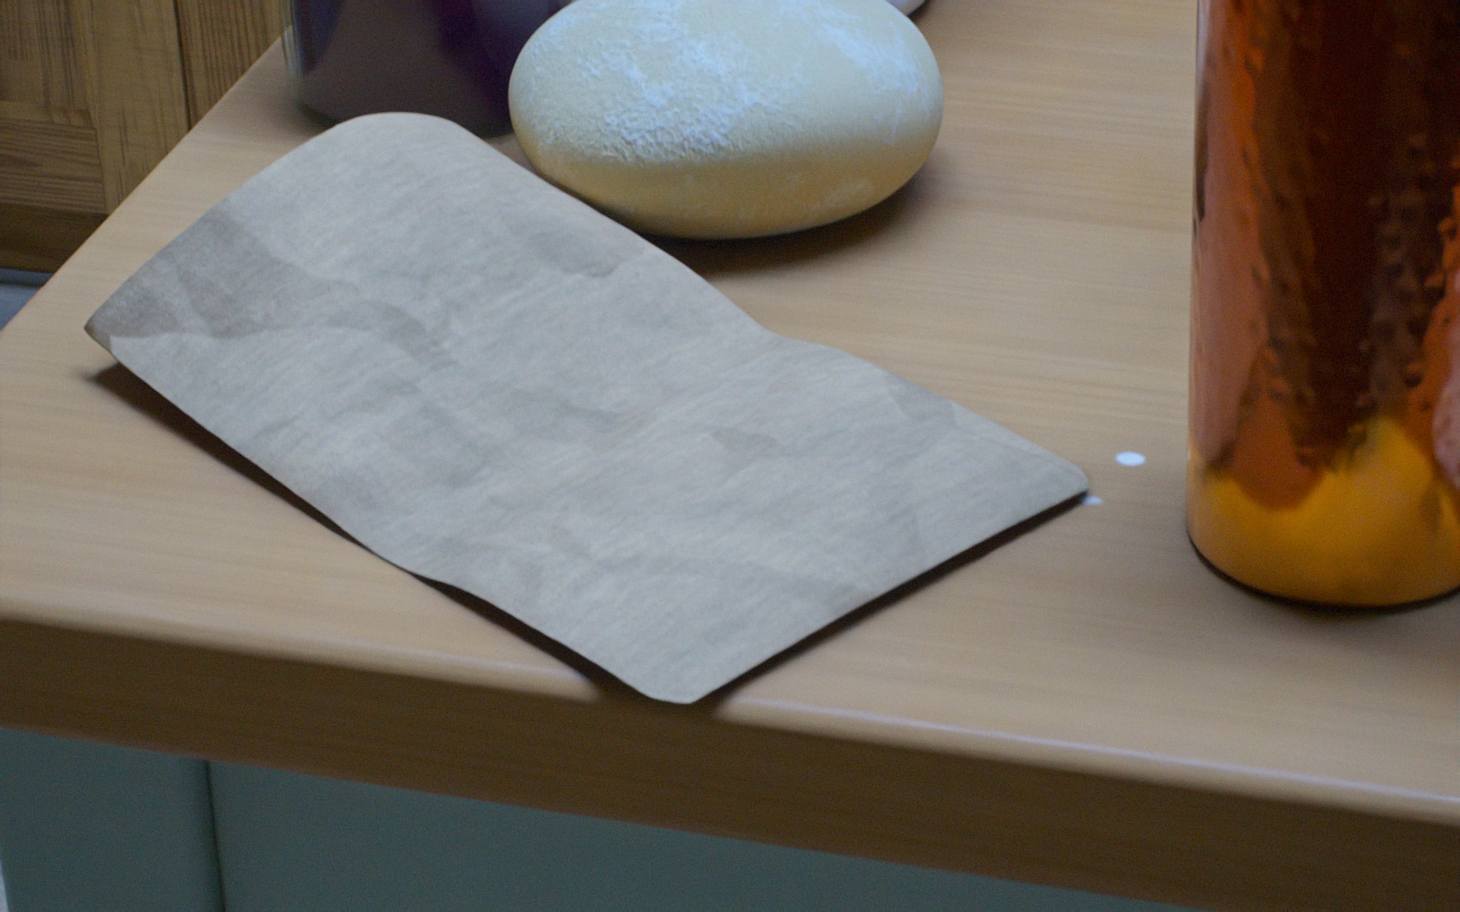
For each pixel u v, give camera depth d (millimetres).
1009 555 865
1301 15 771
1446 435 819
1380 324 801
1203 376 836
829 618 836
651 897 900
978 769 807
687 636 825
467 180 961
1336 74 774
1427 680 817
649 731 827
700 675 817
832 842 827
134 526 888
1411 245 791
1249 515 837
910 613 846
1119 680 821
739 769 825
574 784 840
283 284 935
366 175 956
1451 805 780
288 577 867
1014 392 929
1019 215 1009
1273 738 800
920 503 867
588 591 841
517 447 908
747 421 901
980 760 806
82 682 866
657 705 823
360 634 845
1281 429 821
